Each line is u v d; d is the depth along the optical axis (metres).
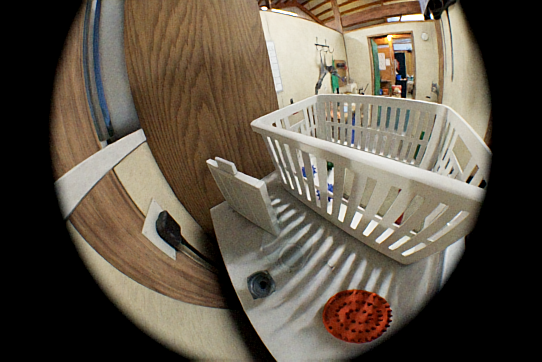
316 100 0.555
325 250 0.209
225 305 0.160
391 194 0.225
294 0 4.025
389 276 0.083
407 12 0.811
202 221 0.418
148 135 0.272
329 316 0.067
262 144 0.532
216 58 0.361
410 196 0.078
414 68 1.185
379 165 0.102
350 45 2.197
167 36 0.247
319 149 0.175
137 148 0.211
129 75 0.200
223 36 0.354
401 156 0.288
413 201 0.165
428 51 0.791
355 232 0.196
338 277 0.141
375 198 0.128
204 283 0.177
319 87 1.622
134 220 0.109
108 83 0.197
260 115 0.501
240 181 0.241
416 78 1.207
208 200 0.426
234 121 0.443
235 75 0.412
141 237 0.103
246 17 0.379
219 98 0.396
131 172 0.158
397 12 0.983
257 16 0.402
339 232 0.237
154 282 0.062
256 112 0.489
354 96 0.414
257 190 0.214
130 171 0.156
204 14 0.293
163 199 0.254
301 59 1.587
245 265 0.212
